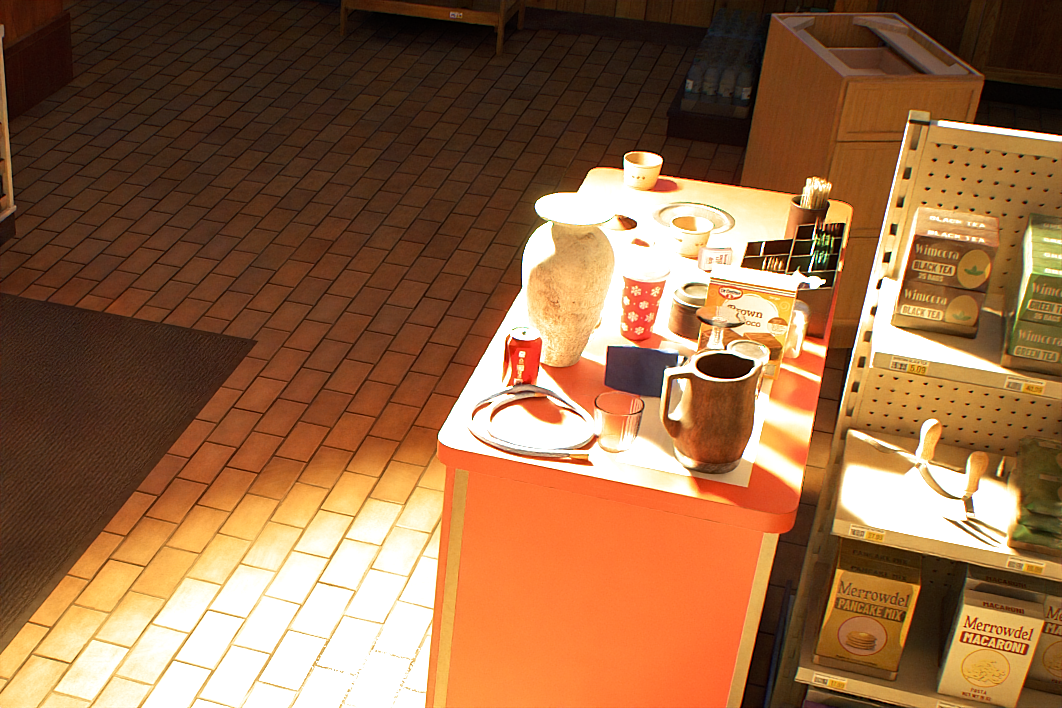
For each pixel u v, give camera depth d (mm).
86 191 5956
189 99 6835
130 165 6182
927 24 6821
